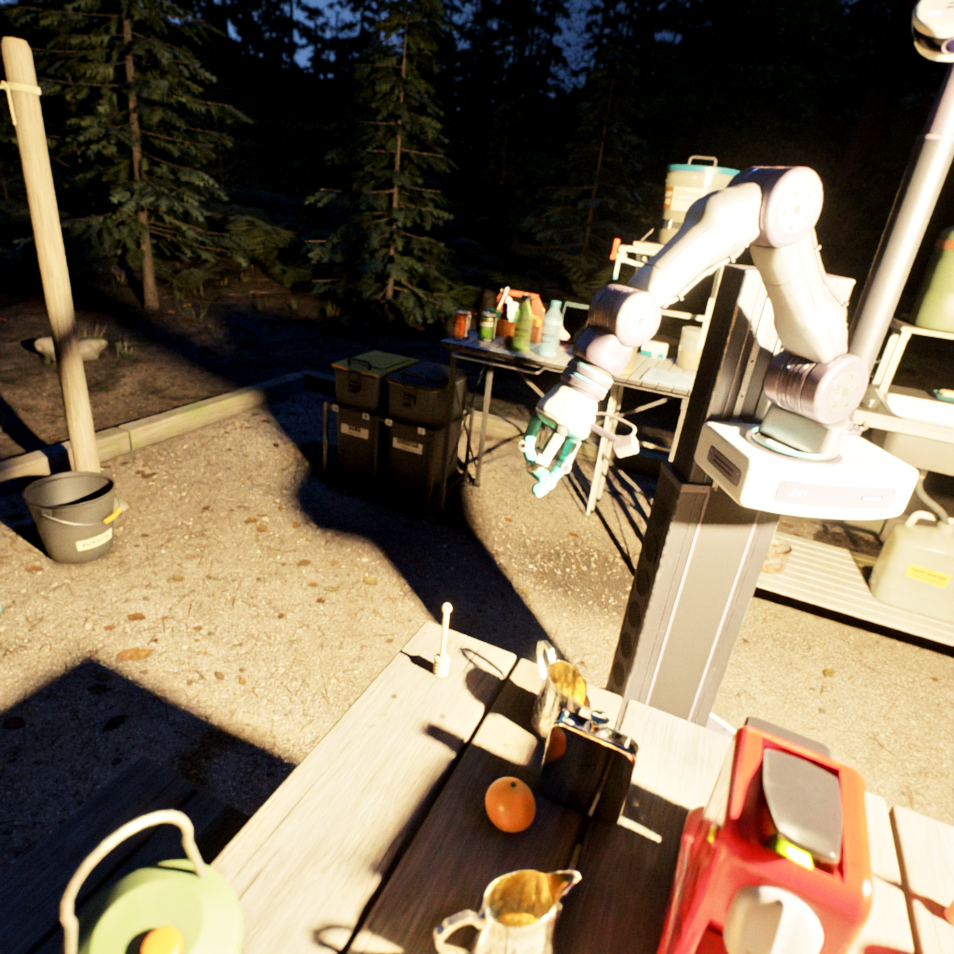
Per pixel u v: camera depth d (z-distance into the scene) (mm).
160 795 968
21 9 4701
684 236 719
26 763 1486
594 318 744
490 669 848
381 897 564
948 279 1960
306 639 1977
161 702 1692
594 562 2575
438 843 615
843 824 454
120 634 1916
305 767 679
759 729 585
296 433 3535
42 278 2165
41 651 1819
